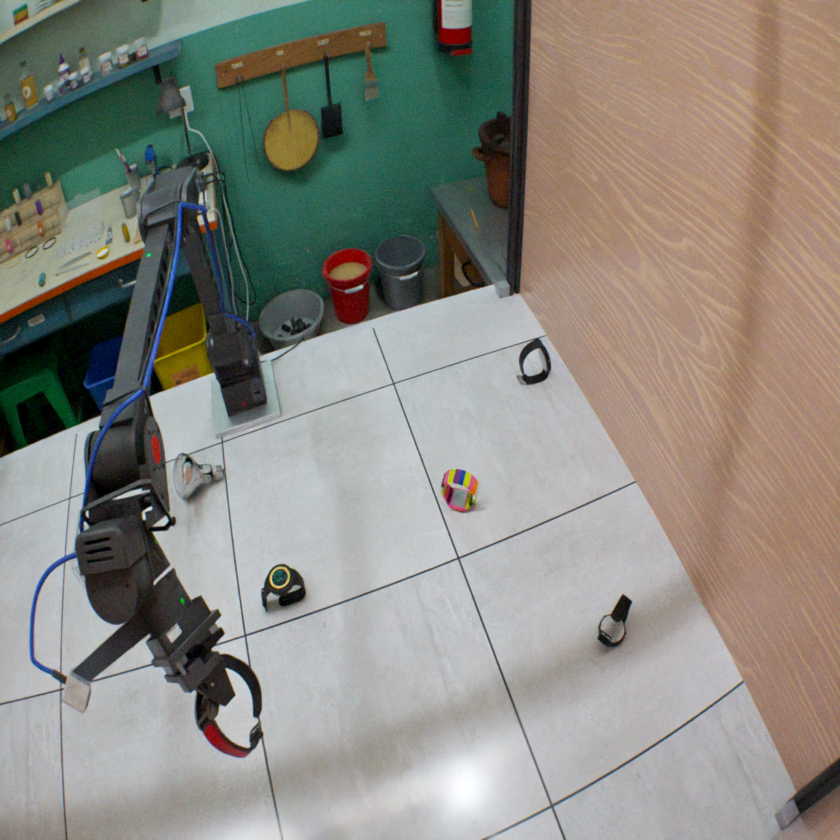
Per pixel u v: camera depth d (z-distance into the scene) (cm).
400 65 225.9
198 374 223.0
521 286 147.3
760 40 54.6
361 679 91.4
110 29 170.0
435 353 136.9
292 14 197.0
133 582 46.3
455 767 82.3
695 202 76.7
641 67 79.2
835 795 54.0
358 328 144.0
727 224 71.2
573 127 104.0
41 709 85.1
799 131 53.6
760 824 70.5
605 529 106.4
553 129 111.5
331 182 247.0
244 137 219.8
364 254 262.1
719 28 60.6
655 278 91.7
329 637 96.0
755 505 77.5
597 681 89.0
